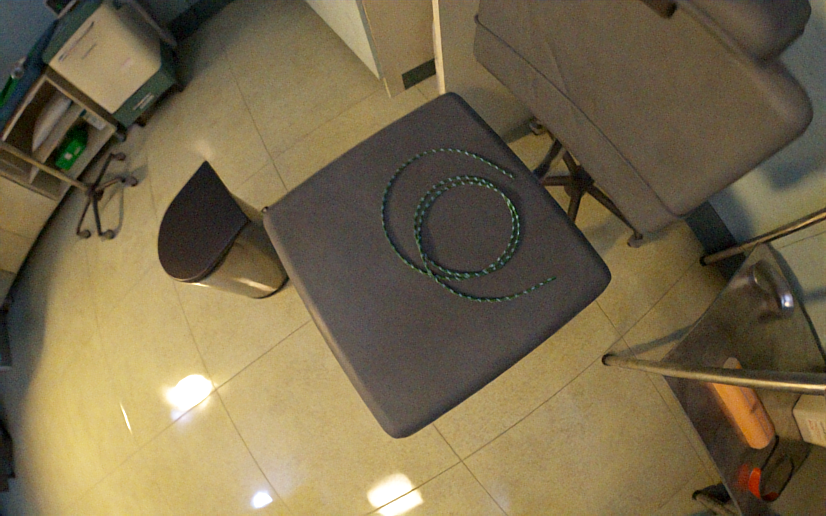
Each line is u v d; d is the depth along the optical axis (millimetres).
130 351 909
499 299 441
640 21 205
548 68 335
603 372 871
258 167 1063
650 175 303
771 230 653
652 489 769
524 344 432
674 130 246
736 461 529
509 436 839
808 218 485
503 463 820
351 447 839
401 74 1028
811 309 601
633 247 893
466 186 485
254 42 1248
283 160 1064
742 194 697
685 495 750
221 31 1305
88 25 566
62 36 499
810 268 566
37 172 843
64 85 693
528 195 479
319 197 489
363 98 1114
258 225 776
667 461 789
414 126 513
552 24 286
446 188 481
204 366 899
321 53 1189
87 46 623
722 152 213
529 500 788
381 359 430
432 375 424
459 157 497
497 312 441
